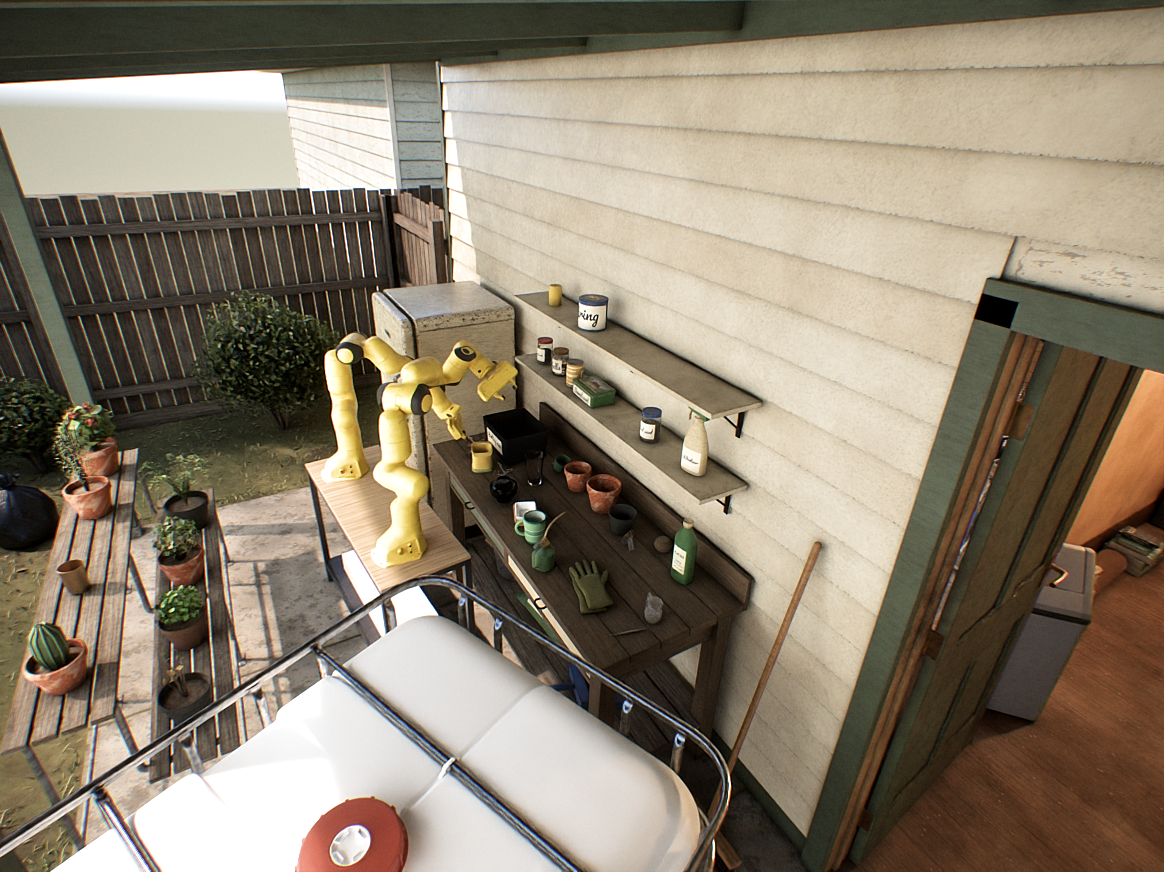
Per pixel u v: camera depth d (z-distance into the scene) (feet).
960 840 7.795
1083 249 3.923
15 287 14.123
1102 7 3.483
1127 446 11.508
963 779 8.516
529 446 9.967
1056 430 5.440
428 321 10.415
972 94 4.250
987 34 4.088
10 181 9.452
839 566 6.102
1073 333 3.977
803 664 6.835
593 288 9.042
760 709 7.638
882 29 4.600
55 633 6.064
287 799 4.156
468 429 11.650
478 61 10.540
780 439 6.429
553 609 7.158
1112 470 11.633
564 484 9.512
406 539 8.281
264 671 4.925
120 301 15.175
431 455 11.470
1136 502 13.406
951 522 5.123
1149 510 14.018
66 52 3.529
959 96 4.321
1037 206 4.044
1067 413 5.443
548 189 9.540
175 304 15.705
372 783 4.275
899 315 5.027
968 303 4.566
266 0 1.741
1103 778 8.607
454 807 4.151
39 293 10.159
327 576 11.502
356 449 10.010
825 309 5.616
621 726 4.976
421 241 16.006
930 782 8.328
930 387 4.929
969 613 6.115
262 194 15.835
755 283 6.283
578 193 8.825
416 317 10.390
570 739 4.628
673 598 7.386
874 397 5.356
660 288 7.657
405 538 8.275
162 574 9.335
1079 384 5.315
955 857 7.613
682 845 4.172
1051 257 4.081
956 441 4.783
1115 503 12.619
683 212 7.002
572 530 8.492
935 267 4.692
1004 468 5.024
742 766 8.263
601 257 8.685
